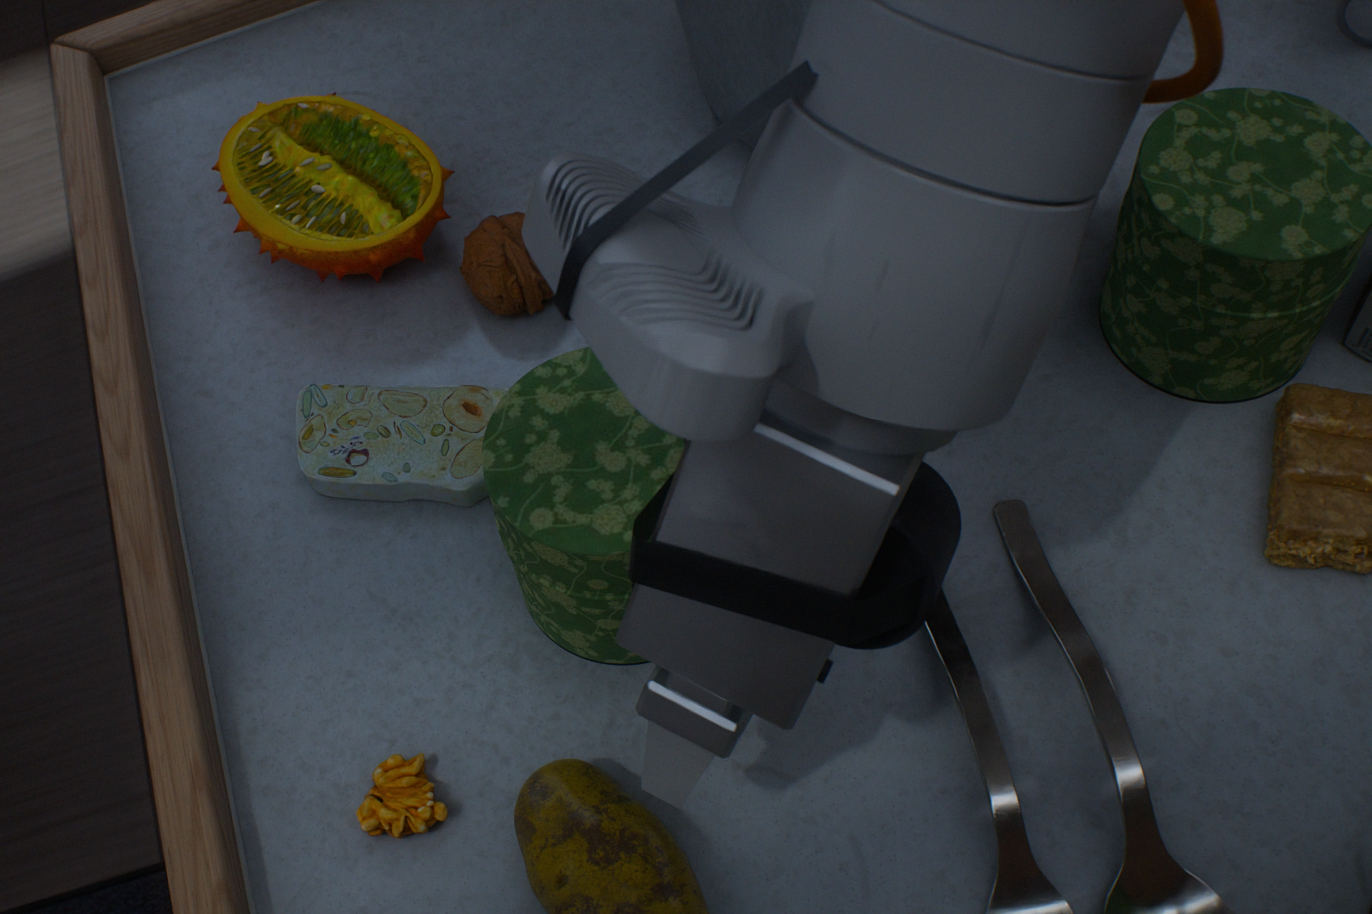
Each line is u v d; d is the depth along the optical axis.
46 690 1.596
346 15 0.716
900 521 0.313
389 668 0.516
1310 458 0.468
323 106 0.622
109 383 0.589
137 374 0.590
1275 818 0.425
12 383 1.856
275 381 0.597
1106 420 0.510
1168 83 0.281
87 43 0.716
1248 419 0.498
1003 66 0.256
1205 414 0.503
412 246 0.581
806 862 0.448
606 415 0.457
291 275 0.627
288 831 0.490
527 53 0.674
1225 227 0.448
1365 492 0.460
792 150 0.291
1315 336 0.486
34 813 1.516
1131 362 0.514
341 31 0.710
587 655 0.498
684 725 0.354
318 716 0.511
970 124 0.263
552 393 0.466
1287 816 0.424
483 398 0.552
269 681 0.522
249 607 0.541
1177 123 0.474
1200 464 0.493
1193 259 0.455
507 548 0.471
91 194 0.653
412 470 0.541
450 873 0.470
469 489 0.534
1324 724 0.436
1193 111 0.475
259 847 0.489
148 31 0.714
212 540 0.561
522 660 0.507
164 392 0.606
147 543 0.542
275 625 0.535
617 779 0.476
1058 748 0.451
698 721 0.351
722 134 0.289
